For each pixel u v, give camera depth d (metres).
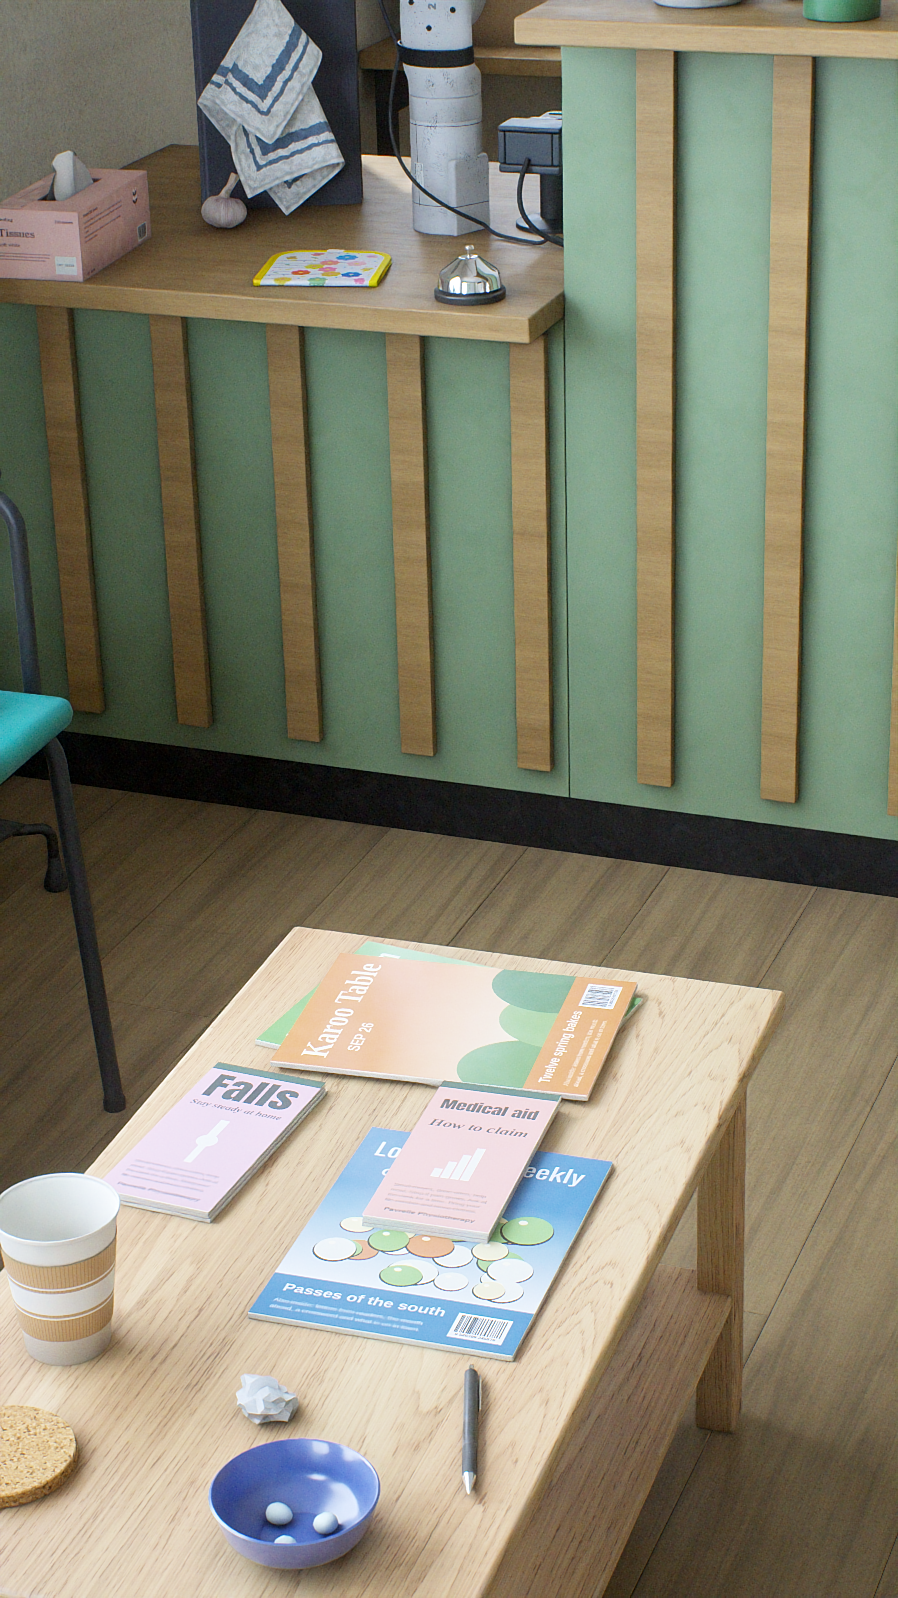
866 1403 2.751
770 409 3.481
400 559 3.738
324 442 3.729
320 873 3.808
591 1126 2.380
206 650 3.908
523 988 2.575
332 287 3.580
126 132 4.222
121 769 4.048
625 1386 2.532
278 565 3.825
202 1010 3.481
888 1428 2.716
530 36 3.288
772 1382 2.785
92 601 3.935
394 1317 2.135
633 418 3.566
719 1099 2.413
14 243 3.642
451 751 3.842
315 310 3.527
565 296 3.535
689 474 3.568
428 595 3.747
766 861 3.745
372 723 3.868
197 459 3.806
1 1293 2.187
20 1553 1.915
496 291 3.501
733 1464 2.674
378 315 3.500
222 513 3.824
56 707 3.035
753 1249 2.990
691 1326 2.610
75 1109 3.280
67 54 4.035
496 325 3.451
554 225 3.799
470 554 3.718
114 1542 1.922
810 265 3.412
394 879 3.786
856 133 3.332
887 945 3.584
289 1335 2.128
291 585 3.811
